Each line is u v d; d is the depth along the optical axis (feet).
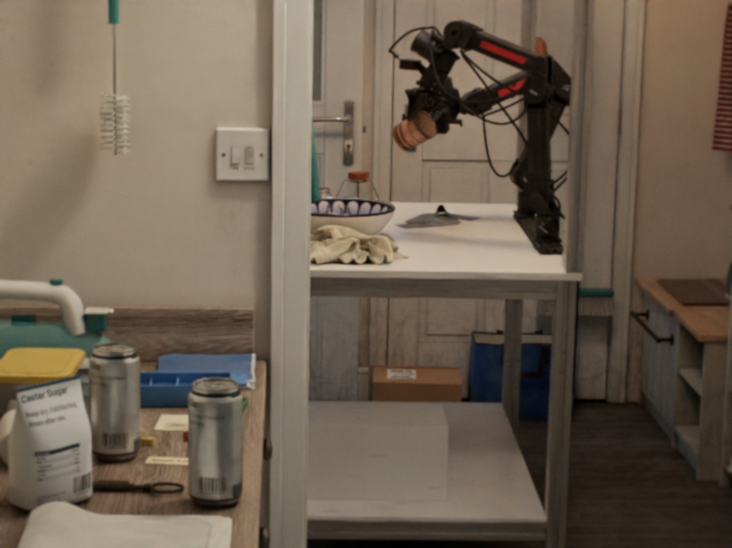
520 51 13.388
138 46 8.567
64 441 6.484
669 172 18.839
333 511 13.119
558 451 12.994
